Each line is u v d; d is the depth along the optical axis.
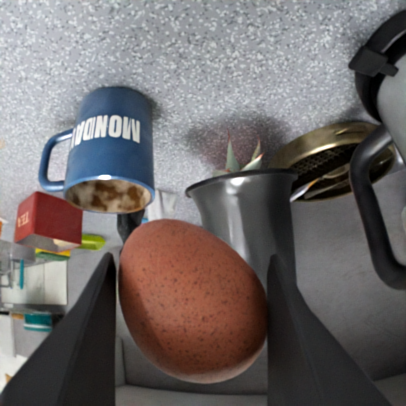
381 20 0.174
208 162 0.396
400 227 0.446
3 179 0.371
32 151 0.320
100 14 0.170
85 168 0.209
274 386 0.094
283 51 0.220
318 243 0.523
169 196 0.471
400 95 0.187
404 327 0.388
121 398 0.498
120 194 0.283
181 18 0.185
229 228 0.267
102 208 0.274
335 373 0.064
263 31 0.200
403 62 0.174
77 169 0.212
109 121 0.226
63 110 0.263
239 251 0.263
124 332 0.688
